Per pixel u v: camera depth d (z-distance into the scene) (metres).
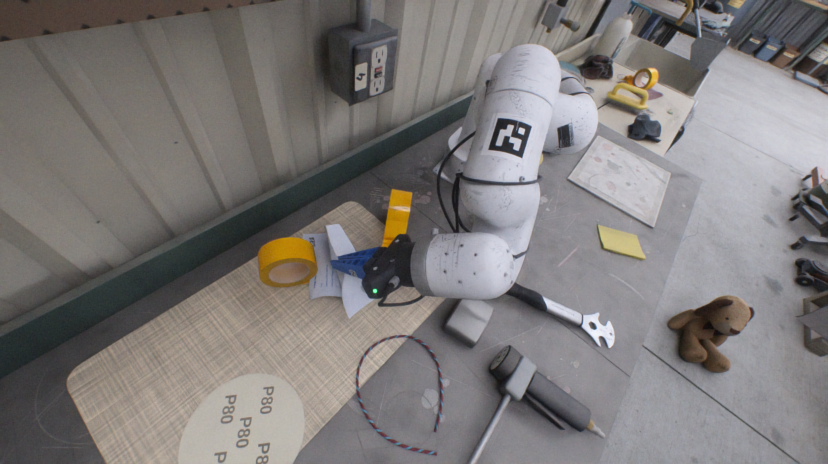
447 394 0.476
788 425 1.483
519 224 0.389
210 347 0.457
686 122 1.633
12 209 0.334
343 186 0.697
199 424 0.400
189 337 0.461
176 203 0.498
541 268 0.653
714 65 4.719
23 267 0.395
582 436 0.472
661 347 1.624
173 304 0.487
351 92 0.526
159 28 0.351
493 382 0.498
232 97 0.462
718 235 2.262
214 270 0.531
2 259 0.373
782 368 1.671
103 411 0.393
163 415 0.401
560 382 0.516
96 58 0.329
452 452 0.432
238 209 0.529
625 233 0.759
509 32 0.972
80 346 0.432
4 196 0.323
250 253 0.561
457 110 0.892
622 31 1.392
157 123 0.410
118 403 0.400
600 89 1.347
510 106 0.330
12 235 0.360
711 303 1.551
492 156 0.329
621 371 0.545
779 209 2.612
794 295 2.024
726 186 2.686
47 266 0.413
